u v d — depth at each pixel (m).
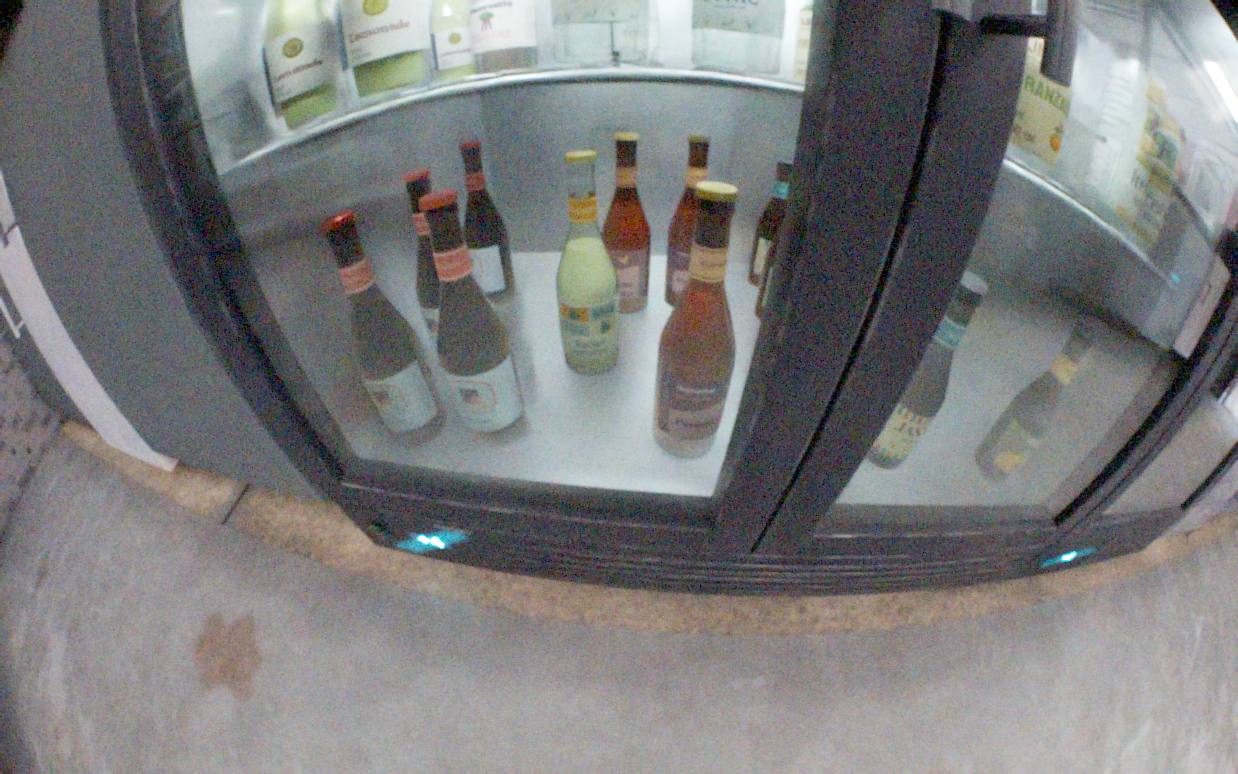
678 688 0.372
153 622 0.333
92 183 0.093
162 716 0.240
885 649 0.375
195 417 0.309
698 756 0.321
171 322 0.204
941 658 0.352
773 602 0.434
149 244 0.148
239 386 0.262
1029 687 0.288
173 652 0.314
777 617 0.421
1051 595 0.368
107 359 0.255
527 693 0.368
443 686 0.366
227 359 0.245
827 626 0.407
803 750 0.312
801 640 0.397
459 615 0.424
